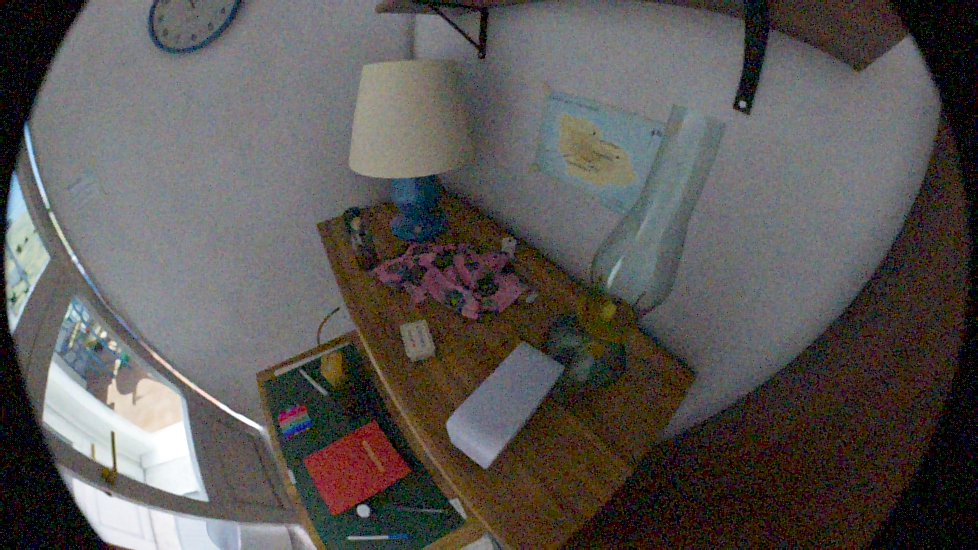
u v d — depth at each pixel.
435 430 0.270
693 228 0.289
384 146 0.365
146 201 0.343
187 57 0.255
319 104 0.567
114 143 0.200
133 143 0.250
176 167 0.378
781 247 0.198
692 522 0.139
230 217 0.557
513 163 0.514
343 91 0.586
